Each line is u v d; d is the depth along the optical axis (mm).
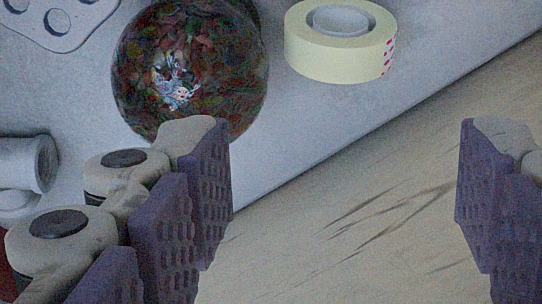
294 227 361
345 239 322
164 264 79
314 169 386
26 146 354
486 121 106
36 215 76
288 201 383
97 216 75
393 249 292
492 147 97
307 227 352
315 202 362
